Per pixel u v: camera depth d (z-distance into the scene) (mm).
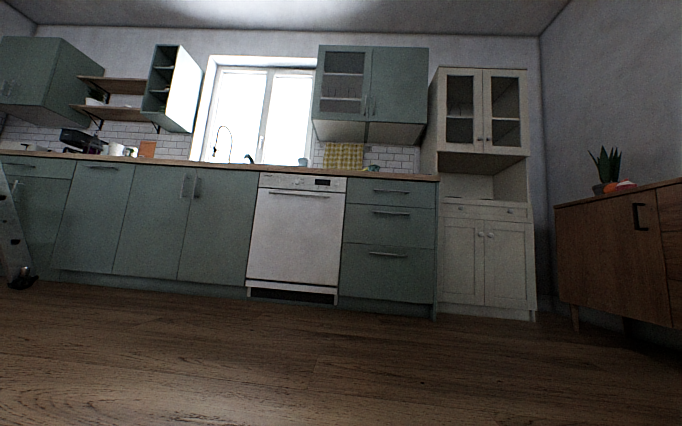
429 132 1724
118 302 1086
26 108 1881
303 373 608
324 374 612
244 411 455
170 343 716
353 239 1273
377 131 1790
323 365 659
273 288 1266
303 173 1341
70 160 1435
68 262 1334
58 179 1419
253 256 1286
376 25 2091
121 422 405
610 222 1053
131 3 2074
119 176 1402
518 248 1416
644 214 931
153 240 1329
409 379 622
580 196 1575
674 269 833
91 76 2138
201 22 2201
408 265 1237
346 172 1317
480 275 1395
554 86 1860
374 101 1631
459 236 1444
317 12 2018
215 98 2280
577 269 1190
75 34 2331
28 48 1907
